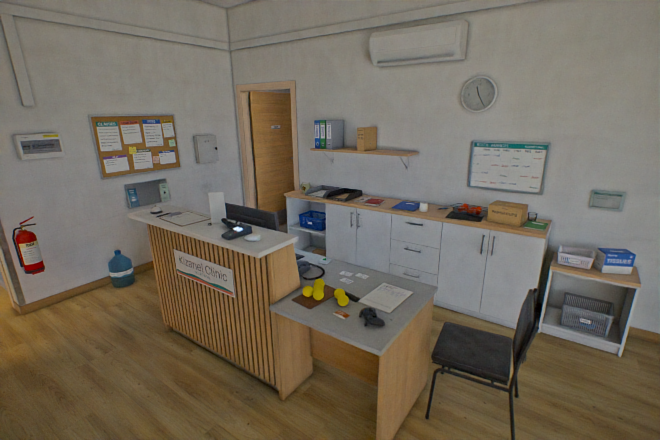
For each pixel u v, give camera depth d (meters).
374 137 3.784
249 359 2.408
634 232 2.764
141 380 2.526
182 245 2.540
